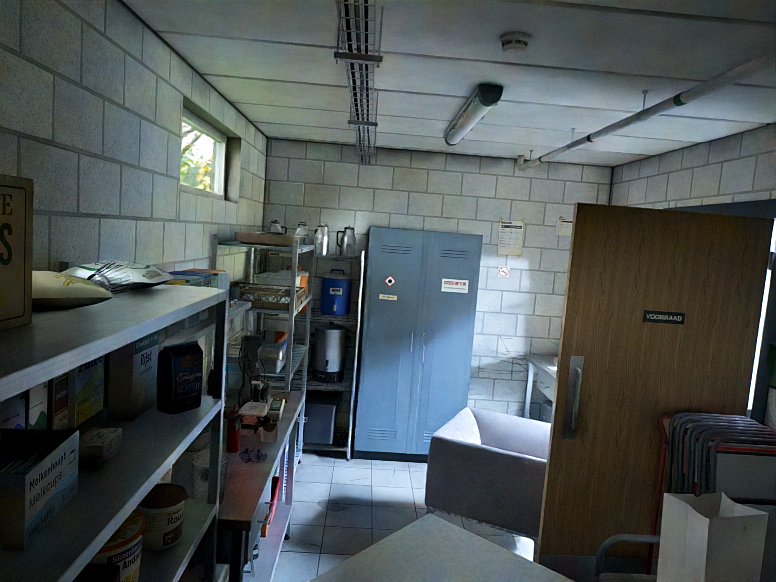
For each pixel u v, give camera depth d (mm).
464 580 1627
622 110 2936
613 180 4825
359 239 4835
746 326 2888
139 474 1173
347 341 4922
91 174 1837
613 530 2964
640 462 2933
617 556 2981
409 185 4804
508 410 5037
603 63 2204
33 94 1498
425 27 1970
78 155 1752
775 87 2358
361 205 4806
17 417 1144
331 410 4516
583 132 3539
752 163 3061
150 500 1487
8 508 873
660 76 2335
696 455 2571
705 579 1517
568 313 2830
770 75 2193
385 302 4430
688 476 2608
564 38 1973
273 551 2827
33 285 1073
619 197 4683
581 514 2945
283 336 3721
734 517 1534
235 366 3414
